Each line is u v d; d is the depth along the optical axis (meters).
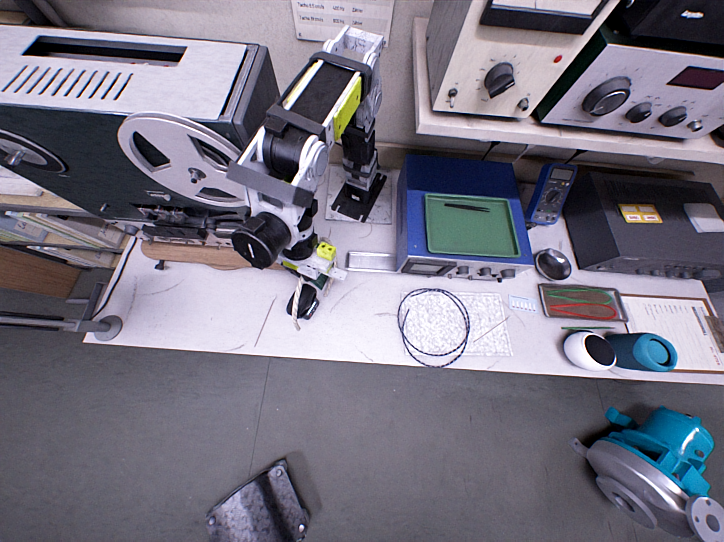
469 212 0.619
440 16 0.335
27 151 0.342
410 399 1.298
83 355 1.295
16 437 1.150
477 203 0.630
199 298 0.656
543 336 0.665
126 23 0.510
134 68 0.307
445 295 0.689
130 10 0.488
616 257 0.631
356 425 1.242
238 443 1.189
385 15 0.469
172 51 0.348
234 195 0.393
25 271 1.202
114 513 1.070
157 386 1.260
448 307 0.677
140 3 0.477
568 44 0.265
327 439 1.214
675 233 0.659
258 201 0.293
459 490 1.164
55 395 1.222
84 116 0.283
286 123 0.259
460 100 0.332
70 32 0.328
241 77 0.310
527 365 0.635
